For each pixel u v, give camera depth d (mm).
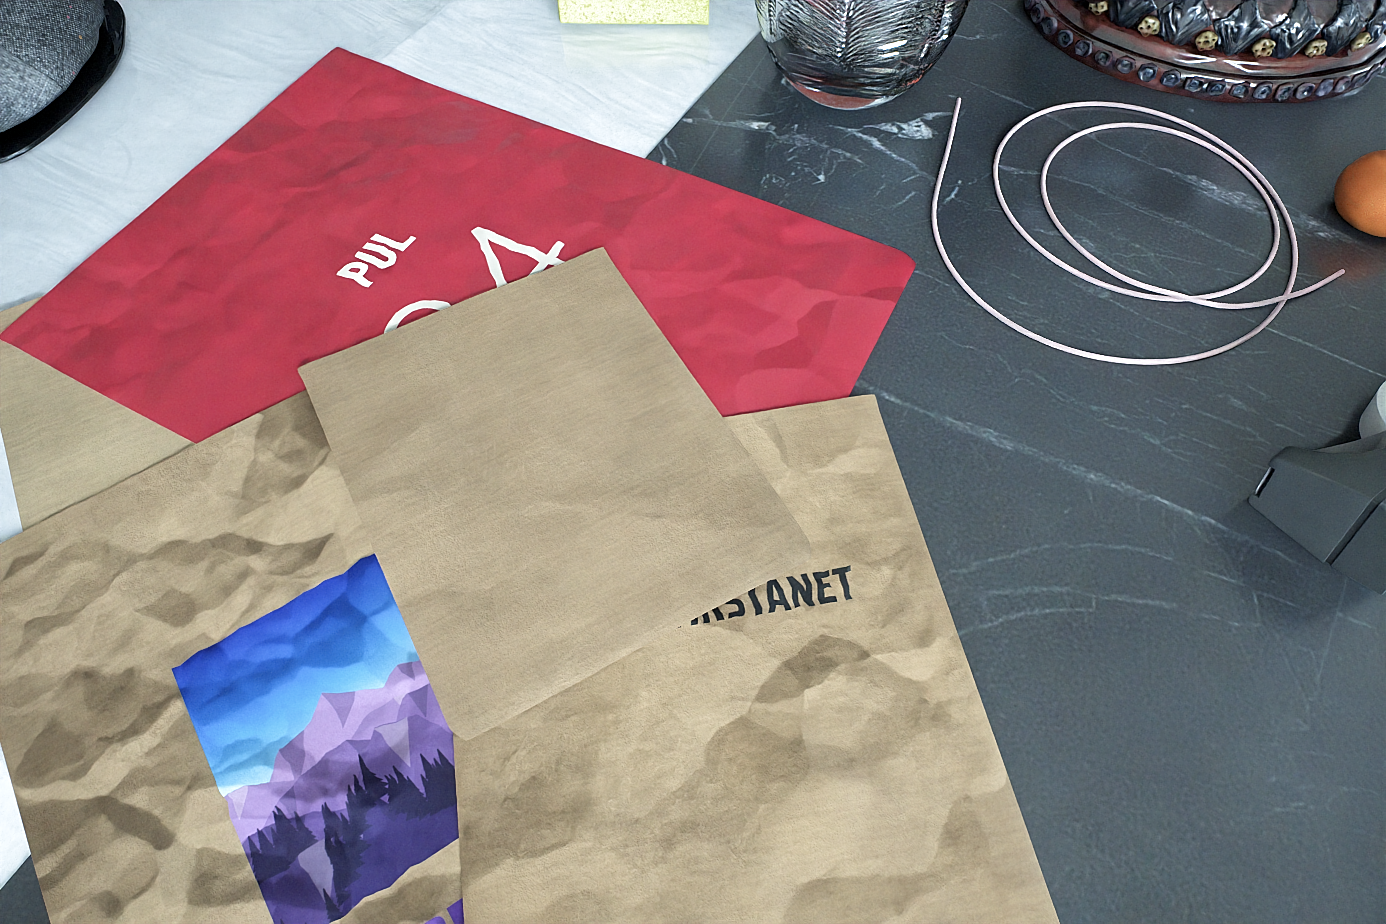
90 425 425
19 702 354
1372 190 482
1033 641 375
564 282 473
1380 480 360
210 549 391
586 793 338
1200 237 501
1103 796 342
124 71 572
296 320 459
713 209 504
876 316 464
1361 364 455
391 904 317
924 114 553
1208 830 336
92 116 548
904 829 333
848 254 487
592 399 432
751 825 332
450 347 447
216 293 468
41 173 521
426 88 559
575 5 581
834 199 512
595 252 483
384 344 449
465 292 470
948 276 482
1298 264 491
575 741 348
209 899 317
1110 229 503
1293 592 387
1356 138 549
